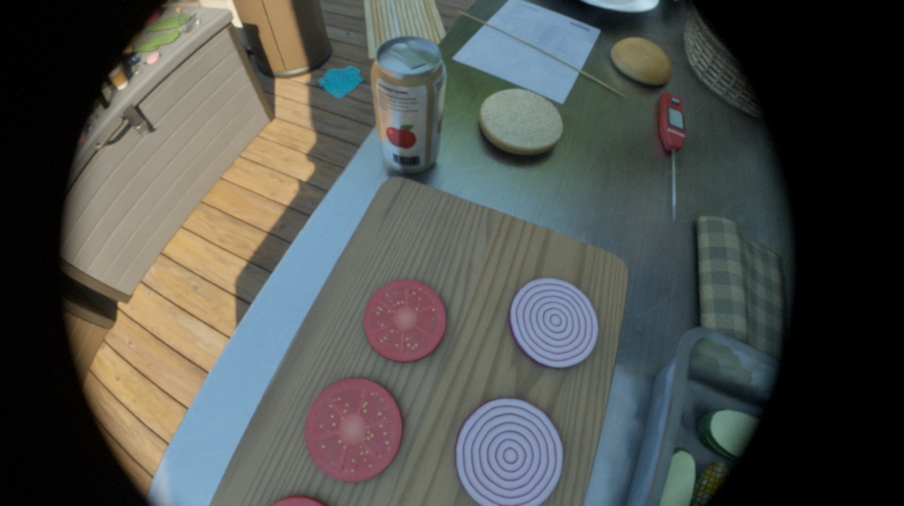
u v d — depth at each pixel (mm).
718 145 398
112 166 924
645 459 225
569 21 500
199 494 220
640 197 351
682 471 214
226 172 1454
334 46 1868
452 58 438
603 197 349
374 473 215
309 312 267
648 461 218
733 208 353
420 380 249
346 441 223
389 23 1952
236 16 1677
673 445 193
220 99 1243
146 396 1042
